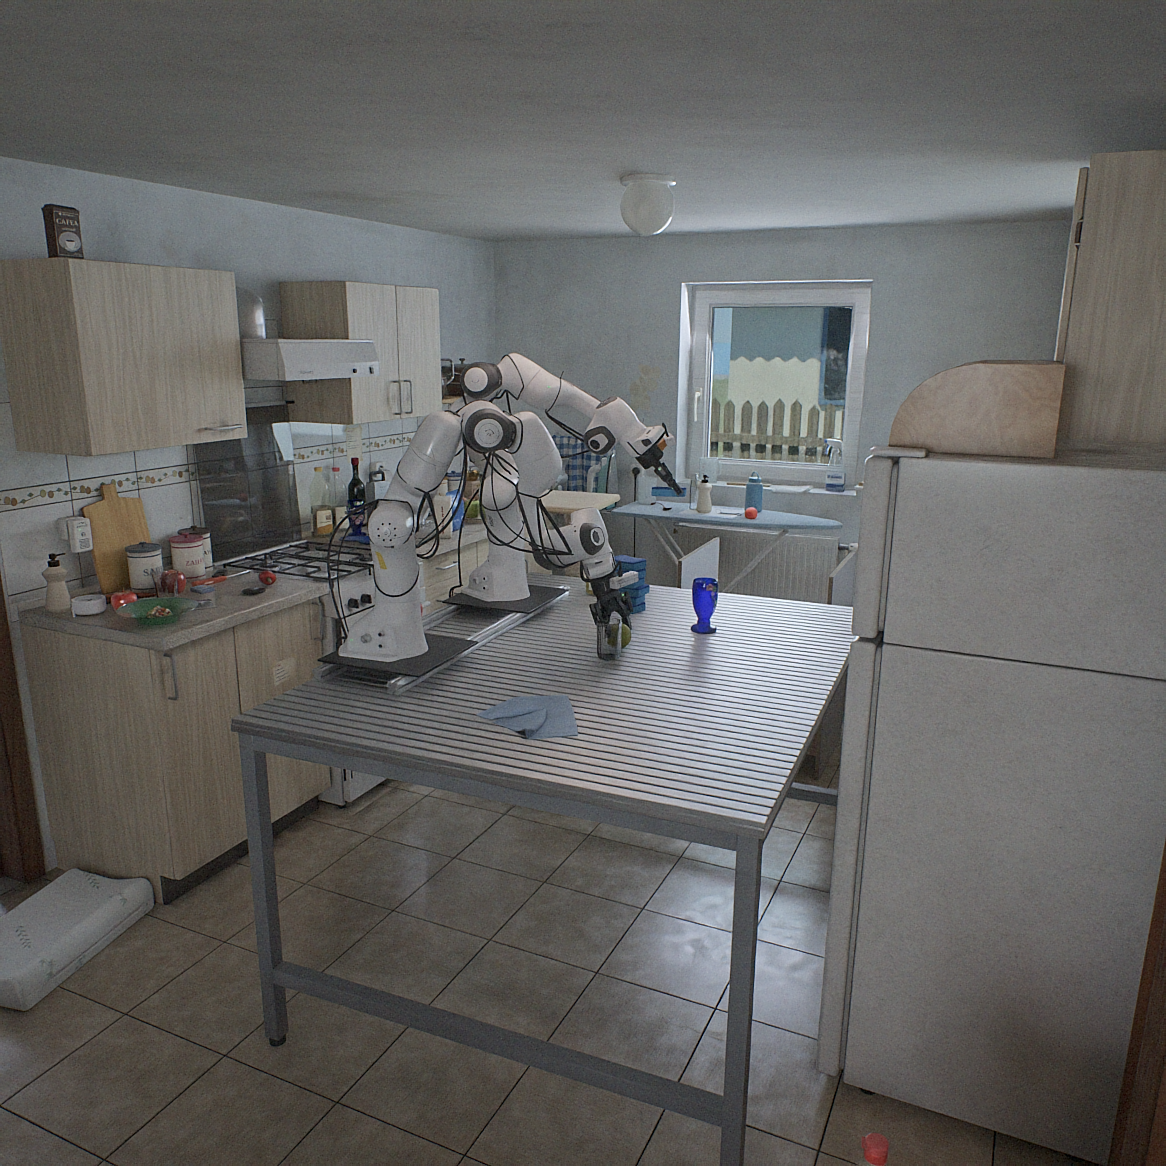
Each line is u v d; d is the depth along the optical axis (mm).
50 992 2523
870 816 2015
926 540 1841
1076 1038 1936
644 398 4899
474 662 2505
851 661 1959
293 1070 2261
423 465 2311
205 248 3371
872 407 4437
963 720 1888
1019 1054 1994
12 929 2642
